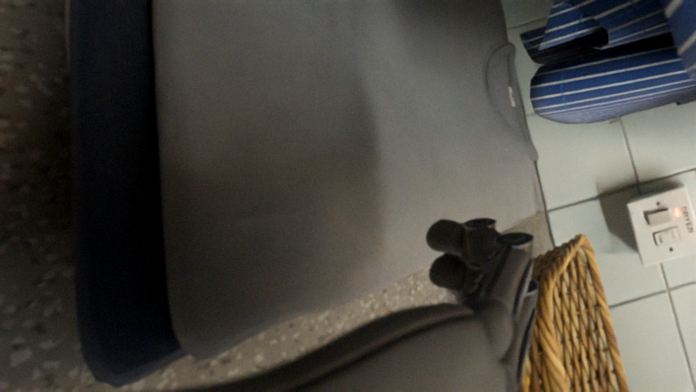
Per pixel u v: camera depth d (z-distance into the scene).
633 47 0.167
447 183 0.265
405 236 0.208
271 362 0.180
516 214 0.350
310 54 0.191
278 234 0.144
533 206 0.395
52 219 0.131
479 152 0.325
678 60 0.164
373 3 0.248
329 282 0.157
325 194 0.170
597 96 0.175
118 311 0.116
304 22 0.193
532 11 0.621
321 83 0.192
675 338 0.515
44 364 0.121
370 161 0.205
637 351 0.515
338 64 0.207
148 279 0.123
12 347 0.117
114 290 0.117
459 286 0.137
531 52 0.190
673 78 0.171
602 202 0.555
